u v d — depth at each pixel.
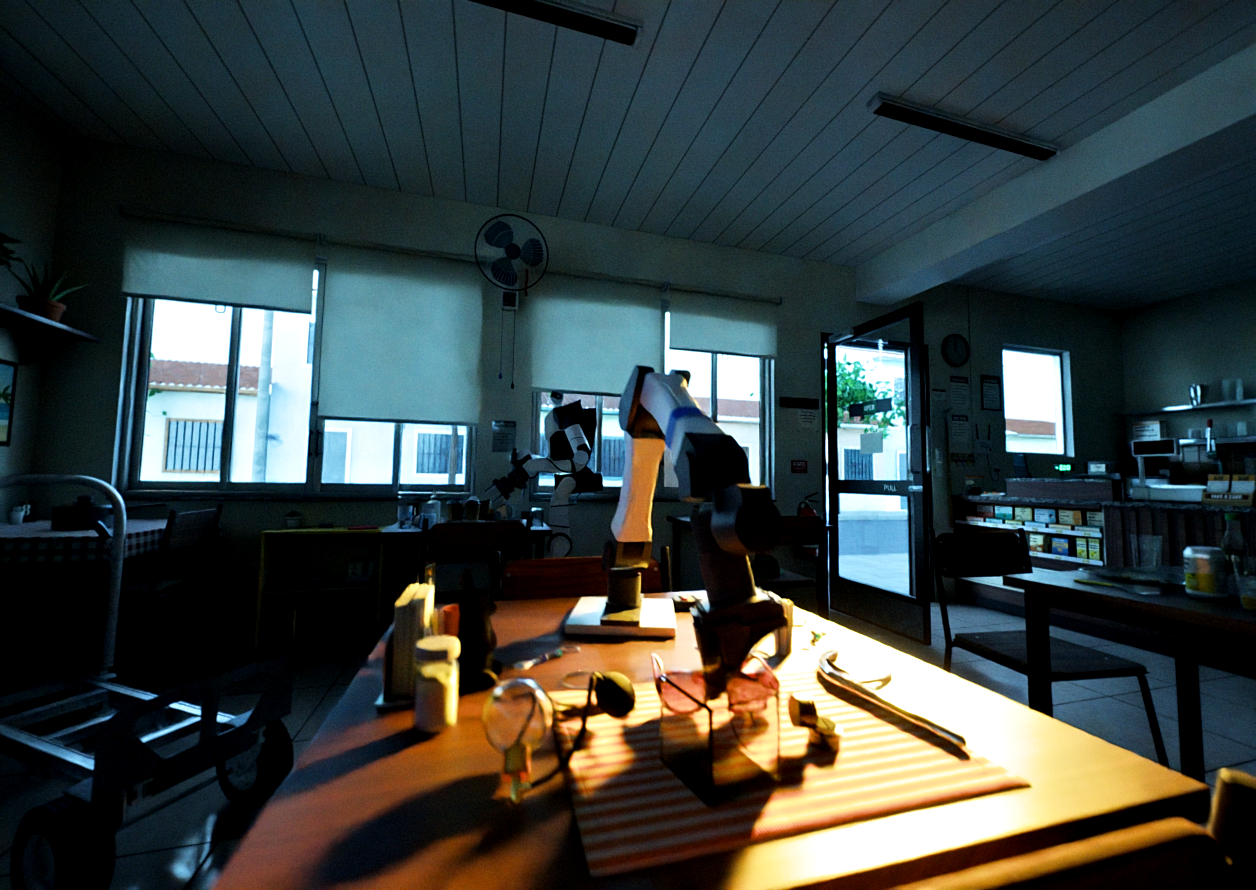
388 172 2.967
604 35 1.965
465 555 2.021
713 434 0.611
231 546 2.783
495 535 2.070
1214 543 2.763
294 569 2.849
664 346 3.670
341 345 2.967
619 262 3.559
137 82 2.309
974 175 2.898
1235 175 2.859
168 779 1.210
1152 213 3.270
